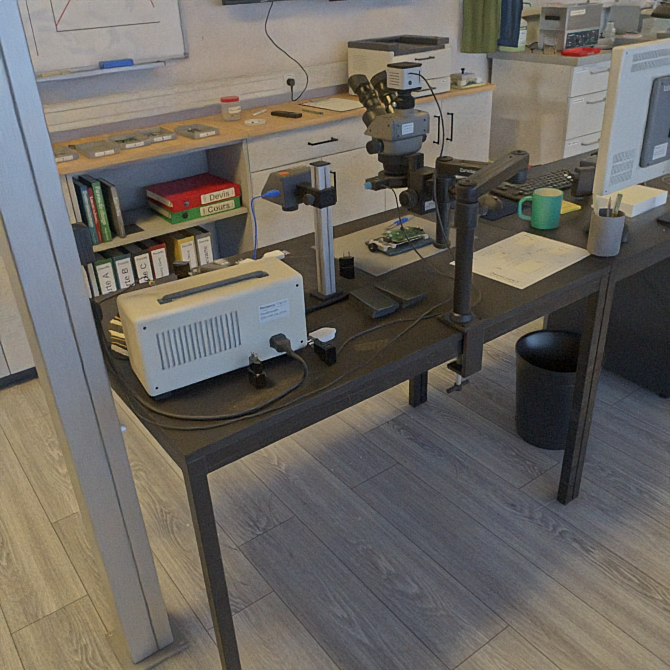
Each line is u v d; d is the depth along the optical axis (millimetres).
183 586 1739
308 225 3160
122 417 2415
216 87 3031
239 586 1732
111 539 1364
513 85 3920
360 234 1830
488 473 2068
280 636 1596
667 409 2312
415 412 2363
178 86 2943
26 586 1760
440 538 1845
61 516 1984
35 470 2175
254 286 1174
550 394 2033
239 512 1968
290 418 1145
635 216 1866
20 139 994
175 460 1100
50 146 1022
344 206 3247
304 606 1669
